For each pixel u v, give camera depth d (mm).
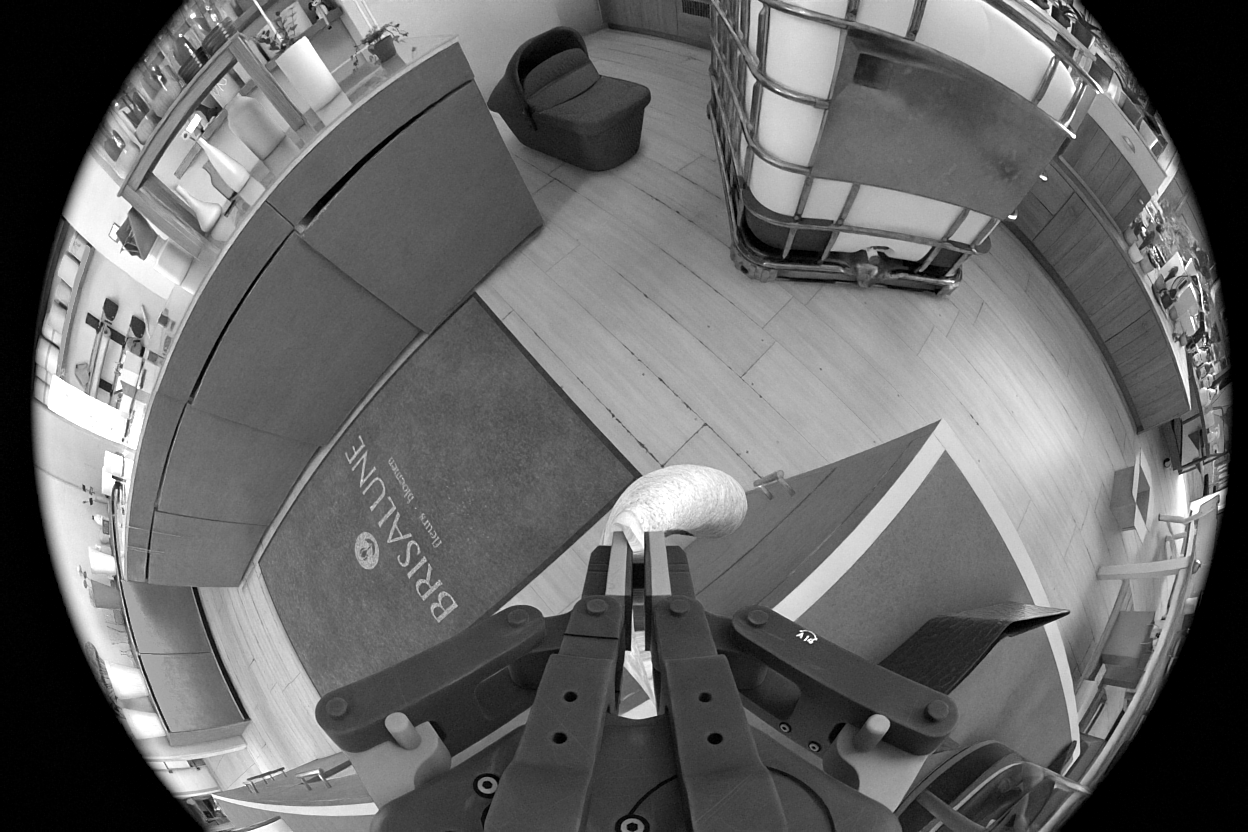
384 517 1201
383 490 1232
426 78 665
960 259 934
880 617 196
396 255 1026
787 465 1090
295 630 1096
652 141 1578
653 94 1729
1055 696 110
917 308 1170
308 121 672
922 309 1166
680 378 1212
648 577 96
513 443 1216
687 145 1542
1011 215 655
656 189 1468
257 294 703
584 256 1403
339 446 1318
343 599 1123
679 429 1166
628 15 1930
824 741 51
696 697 51
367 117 634
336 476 1280
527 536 1123
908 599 196
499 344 1332
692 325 1260
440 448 1247
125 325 737
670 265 1341
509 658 66
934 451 222
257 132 560
